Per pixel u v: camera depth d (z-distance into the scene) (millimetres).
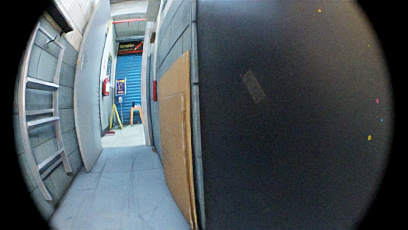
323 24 62
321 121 96
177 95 416
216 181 311
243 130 217
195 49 346
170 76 531
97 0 613
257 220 175
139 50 3441
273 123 161
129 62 3368
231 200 254
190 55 351
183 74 382
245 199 212
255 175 193
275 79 151
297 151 126
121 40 2860
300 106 122
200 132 373
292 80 127
